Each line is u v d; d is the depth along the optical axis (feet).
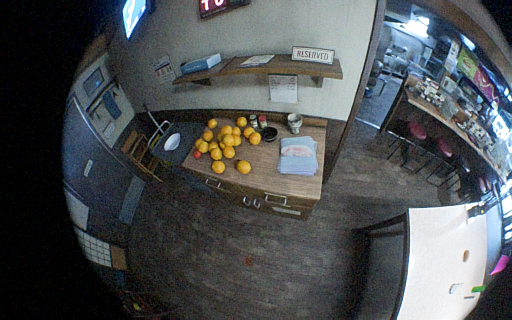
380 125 7.076
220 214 4.126
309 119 2.628
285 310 2.236
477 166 3.307
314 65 1.376
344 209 4.385
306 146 2.354
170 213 3.787
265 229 3.956
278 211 3.285
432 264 1.059
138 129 3.703
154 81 2.111
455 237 1.195
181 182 4.713
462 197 3.908
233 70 1.368
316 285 2.835
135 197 3.553
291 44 1.591
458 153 4.109
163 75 1.985
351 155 5.771
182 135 2.915
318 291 2.696
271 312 2.148
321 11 1.124
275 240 3.773
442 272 0.840
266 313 2.103
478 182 2.480
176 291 1.769
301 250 3.576
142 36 0.889
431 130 4.655
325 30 1.345
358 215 4.226
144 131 4.136
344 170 5.326
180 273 2.383
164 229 3.298
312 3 1.043
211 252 3.241
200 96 2.558
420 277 0.987
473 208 1.235
